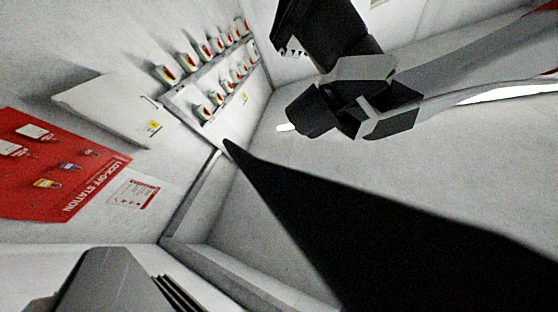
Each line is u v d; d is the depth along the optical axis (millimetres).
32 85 689
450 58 133
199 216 1492
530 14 115
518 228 756
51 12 750
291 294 877
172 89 1250
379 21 2225
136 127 956
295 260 1092
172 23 1348
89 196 822
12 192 626
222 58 1880
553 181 806
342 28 113
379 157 1333
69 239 759
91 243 827
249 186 1822
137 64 1079
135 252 870
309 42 134
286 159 1851
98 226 854
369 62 112
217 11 1936
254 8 2445
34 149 679
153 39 1190
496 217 811
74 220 777
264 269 1143
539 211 762
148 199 1089
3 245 598
